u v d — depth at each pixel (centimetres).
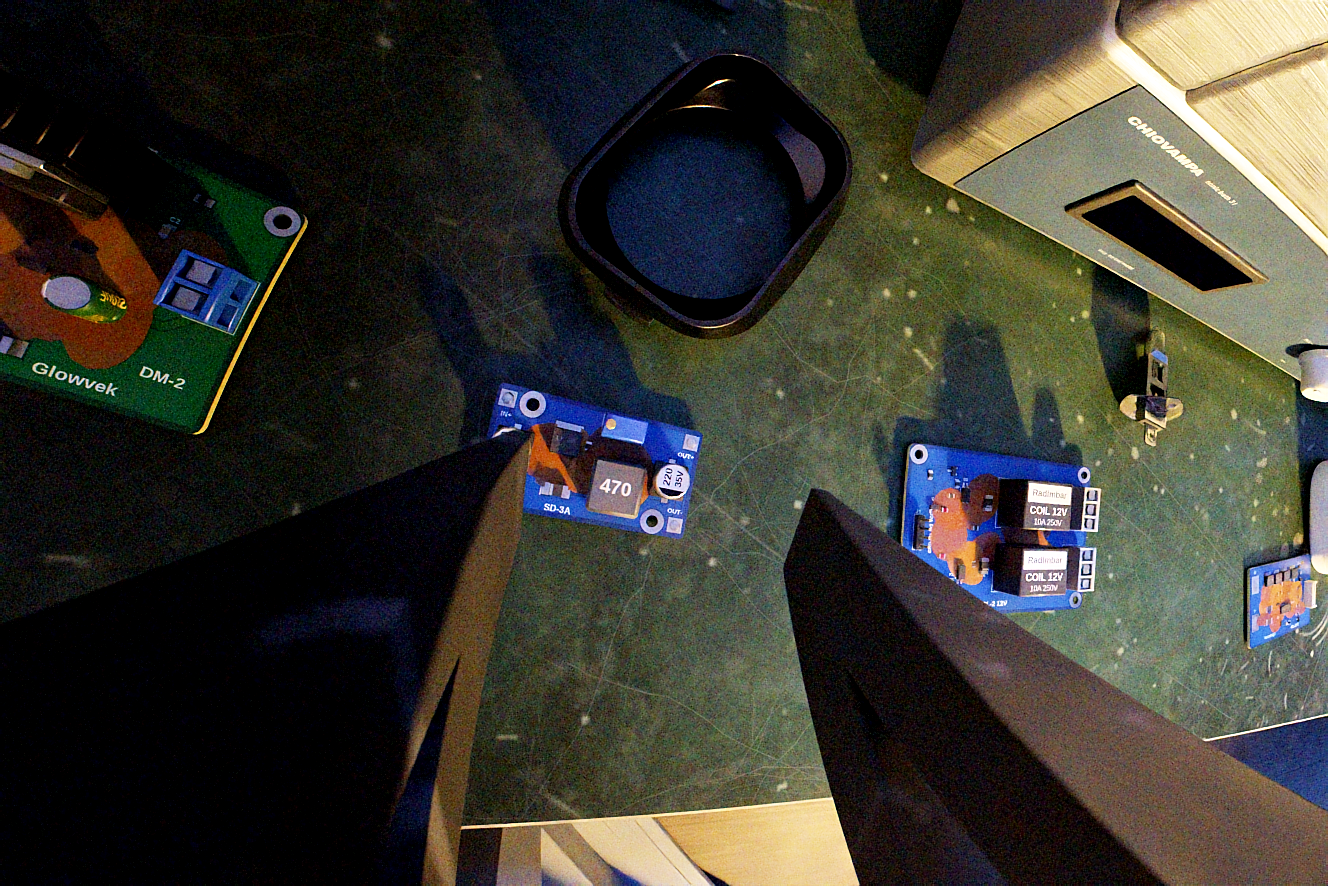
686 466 11.8
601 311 9.8
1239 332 26.1
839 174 12.4
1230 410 30.1
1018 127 12.9
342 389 5.6
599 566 10.4
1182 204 16.2
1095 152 13.8
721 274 12.0
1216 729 31.5
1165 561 27.3
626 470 10.2
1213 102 11.8
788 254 11.6
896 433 16.8
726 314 11.0
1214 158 13.9
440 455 7.3
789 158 12.0
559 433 9.1
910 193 15.8
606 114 8.7
